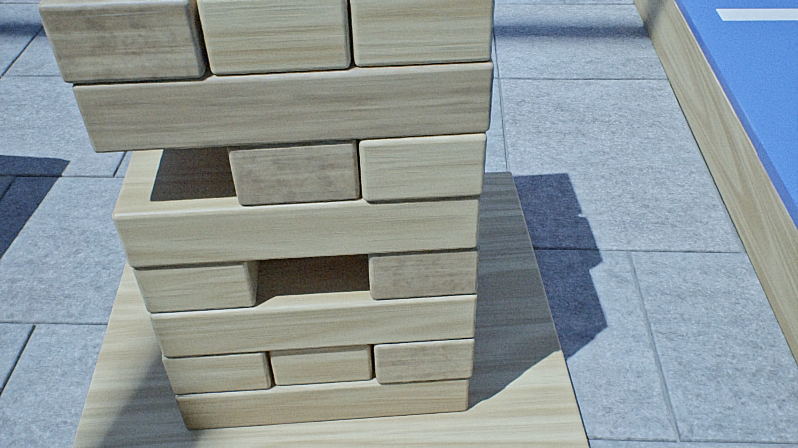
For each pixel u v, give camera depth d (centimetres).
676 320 61.0
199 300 43.9
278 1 32.4
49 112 84.9
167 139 36.4
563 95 85.8
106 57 33.4
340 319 45.5
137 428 52.1
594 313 61.6
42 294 64.2
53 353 59.4
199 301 43.9
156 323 44.7
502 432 51.4
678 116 82.3
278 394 49.8
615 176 74.8
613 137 79.7
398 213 40.4
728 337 59.6
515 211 68.2
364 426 51.9
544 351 56.4
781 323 59.8
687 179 74.2
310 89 35.2
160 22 32.5
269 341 46.4
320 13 32.9
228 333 45.6
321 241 41.3
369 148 37.4
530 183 74.2
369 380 50.0
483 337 57.5
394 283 44.0
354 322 45.8
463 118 36.8
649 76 88.4
